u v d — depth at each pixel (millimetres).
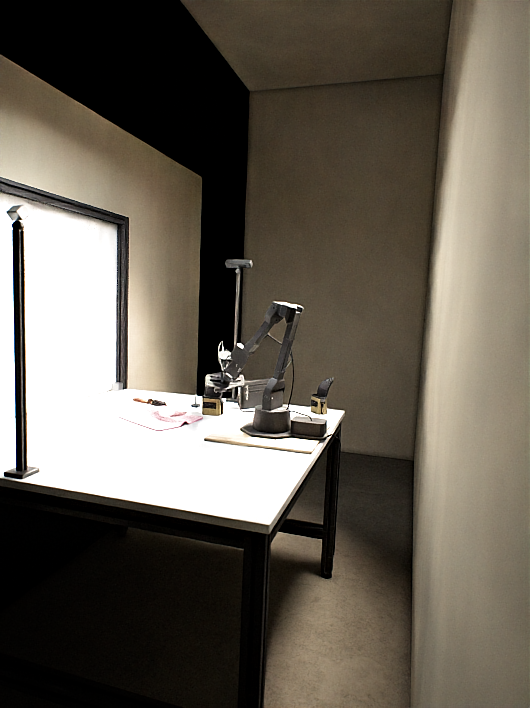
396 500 3136
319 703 1518
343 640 1808
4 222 1724
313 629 1862
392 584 2185
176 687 1558
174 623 1864
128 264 2407
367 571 2284
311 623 1896
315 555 2410
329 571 2201
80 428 1709
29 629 1798
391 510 2978
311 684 1593
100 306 2299
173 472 1316
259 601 1065
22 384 1225
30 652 1684
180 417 1908
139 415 1913
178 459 1423
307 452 1520
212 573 2215
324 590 2118
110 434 1651
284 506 1153
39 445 1501
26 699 1489
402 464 3858
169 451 1494
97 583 2102
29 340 1885
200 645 1751
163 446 1542
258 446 1565
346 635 1836
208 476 1297
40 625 1822
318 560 2364
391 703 1530
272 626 1870
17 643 1724
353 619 1931
